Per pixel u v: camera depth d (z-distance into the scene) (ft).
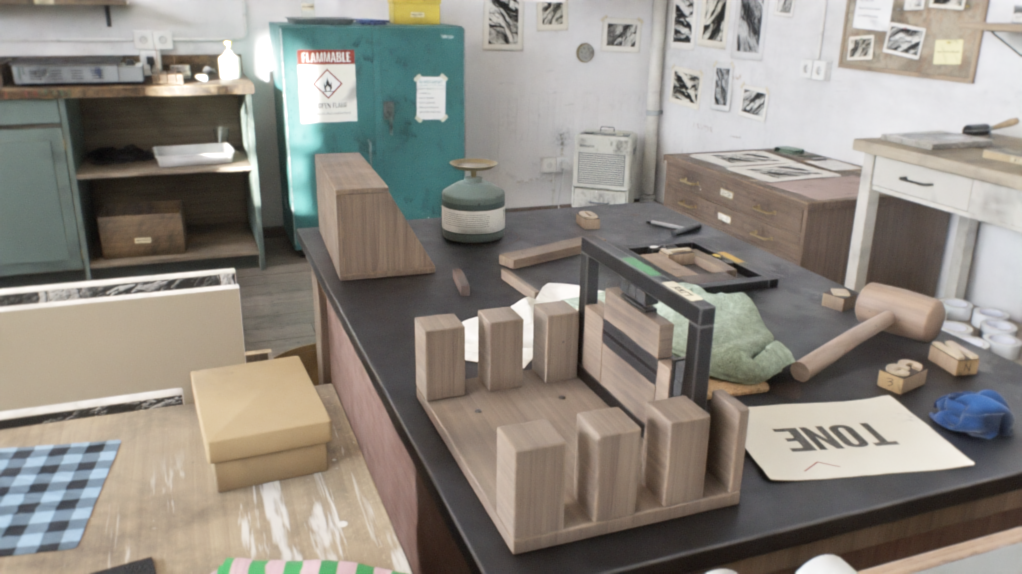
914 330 3.641
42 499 2.456
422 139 14.458
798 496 2.547
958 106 10.935
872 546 2.716
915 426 2.949
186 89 12.501
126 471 2.610
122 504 2.445
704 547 2.305
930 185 8.981
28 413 3.920
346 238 4.270
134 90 12.258
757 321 3.507
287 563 2.066
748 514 2.454
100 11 13.645
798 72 13.668
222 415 2.582
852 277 10.229
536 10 16.233
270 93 14.963
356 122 13.968
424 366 2.953
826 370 3.406
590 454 2.295
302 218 14.137
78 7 13.519
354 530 2.348
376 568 2.059
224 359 4.748
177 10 14.036
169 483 2.552
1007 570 2.235
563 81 16.881
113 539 2.290
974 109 10.720
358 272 4.346
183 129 14.549
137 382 4.620
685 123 16.873
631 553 2.274
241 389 2.750
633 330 2.740
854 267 10.181
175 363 4.655
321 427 2.561
